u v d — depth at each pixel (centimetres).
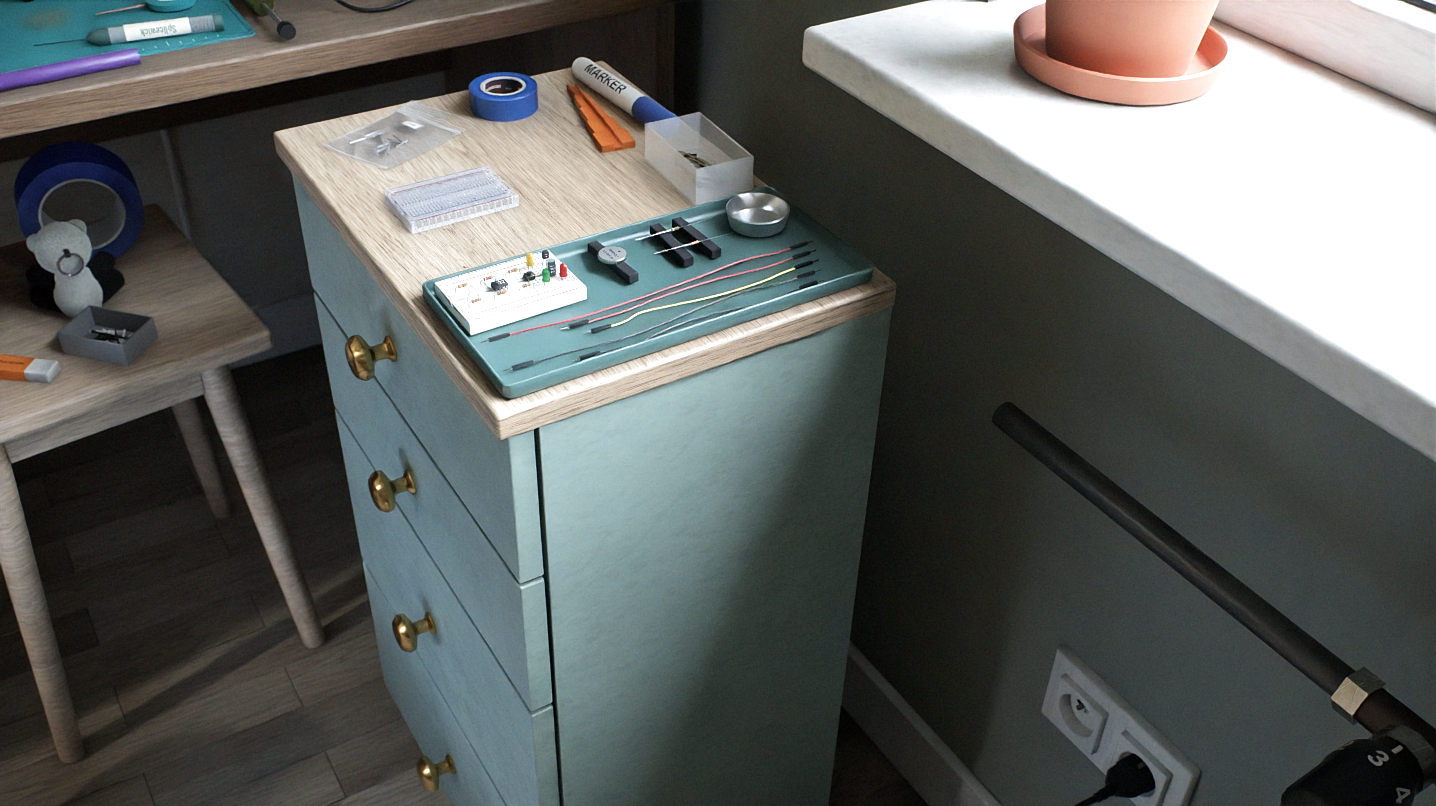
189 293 137.0
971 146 84.1
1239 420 91.9
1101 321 100.5
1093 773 118.6
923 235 116.0
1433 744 75.0
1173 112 86.0
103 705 151.2
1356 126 85.1
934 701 138.4
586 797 104.9
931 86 88.2
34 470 182.8
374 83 181.6
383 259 92.1
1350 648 89.6
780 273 91.1
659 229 94.1
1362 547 86.3
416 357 93.0
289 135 106.5
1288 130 84.4
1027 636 120.9
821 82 122.1
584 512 87.4
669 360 83.8
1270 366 88.2
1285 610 93.5
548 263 87.6
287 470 184.2
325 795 142.5
